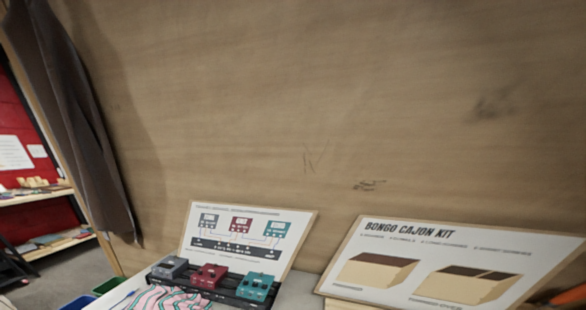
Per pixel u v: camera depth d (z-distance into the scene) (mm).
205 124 568
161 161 699
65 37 506
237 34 425
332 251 699
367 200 551
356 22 362
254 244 697
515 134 384
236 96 498
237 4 397
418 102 400
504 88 354
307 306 621
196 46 462
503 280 492
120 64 542
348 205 578
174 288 637
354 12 356
